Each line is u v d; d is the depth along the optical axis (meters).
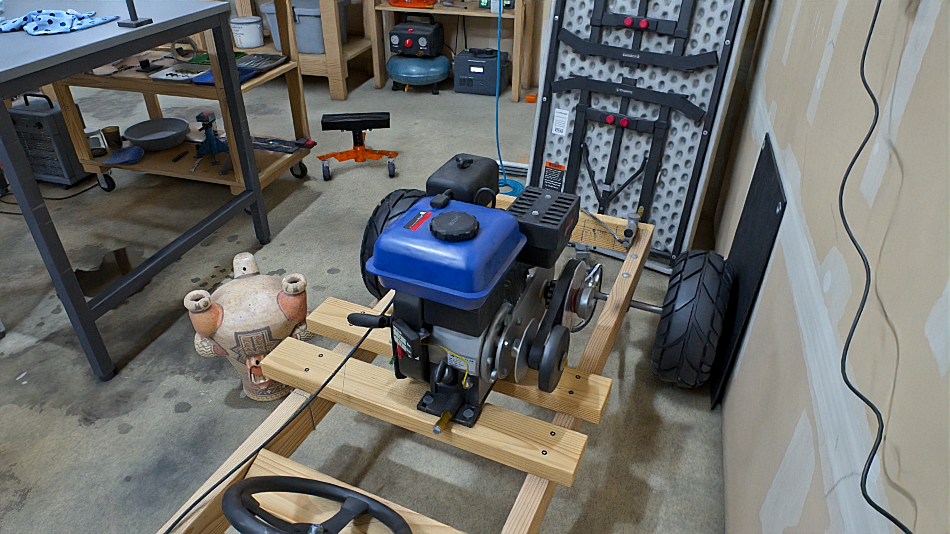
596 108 2.020
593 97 2.014
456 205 1.022
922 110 0.653
